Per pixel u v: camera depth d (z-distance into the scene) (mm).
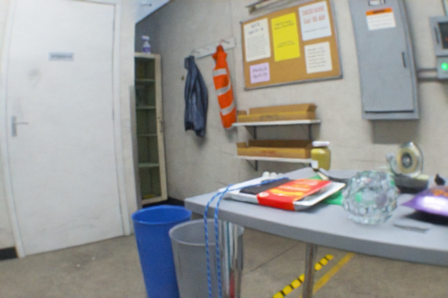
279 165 2250
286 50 2076
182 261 973
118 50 2311
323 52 1848
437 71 1234
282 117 2004
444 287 1055
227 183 2705
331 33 1778
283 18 2053
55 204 2001
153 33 3474
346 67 1747
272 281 1561
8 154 1736
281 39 2096
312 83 1962
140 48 3746
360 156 1740
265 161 2352
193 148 3037
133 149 2470
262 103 2321
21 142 1808
